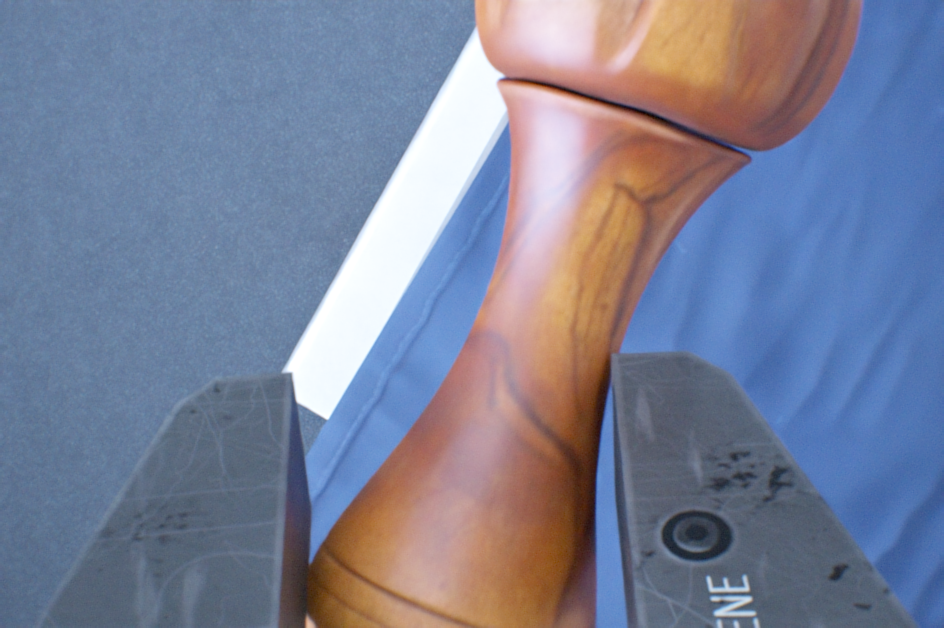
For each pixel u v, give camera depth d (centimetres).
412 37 153.5
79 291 157.4
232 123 155.5
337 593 29.7
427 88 153.5
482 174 62.5
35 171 157.5
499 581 29.3
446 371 62.9
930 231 60.9
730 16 27.7
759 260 61.6
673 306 61.9
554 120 29.0
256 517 28.1
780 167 61.4
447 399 30.1
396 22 153.6
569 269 29.5
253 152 155.3
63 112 157.1
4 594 159.0
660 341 62.0
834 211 61.2
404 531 29.5
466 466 29.6
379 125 154.1
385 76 153.9
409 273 71.9
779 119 28.8
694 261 61.8
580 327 29.7
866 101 61.0
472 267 62.6
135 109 156.4
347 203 154.6
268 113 155.1
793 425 61.6
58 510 158.2
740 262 61.6
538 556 29.5
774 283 61.5
